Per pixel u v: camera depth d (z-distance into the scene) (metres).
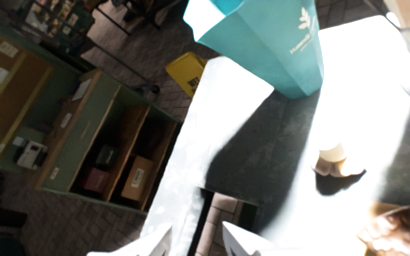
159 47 3.654
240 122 0.610
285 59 0.392
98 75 1.668
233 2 0.463
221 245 1.481
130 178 1.980
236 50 0.378
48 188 1.501
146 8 4.300
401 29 0.243
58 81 1.907
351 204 0.374
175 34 3.460
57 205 3.576
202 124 0.709
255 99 0.610
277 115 0.543
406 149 0.358
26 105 1.728
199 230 0.742
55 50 1.787
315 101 0.495
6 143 1.655
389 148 0.373
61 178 1.551
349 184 0.388
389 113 0.395
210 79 0.785
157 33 3.998
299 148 0.472
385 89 0.415
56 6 10.963
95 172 1.838
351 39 0.503
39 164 1.523
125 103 2.249
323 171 0.403
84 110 1.638
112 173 1.904
